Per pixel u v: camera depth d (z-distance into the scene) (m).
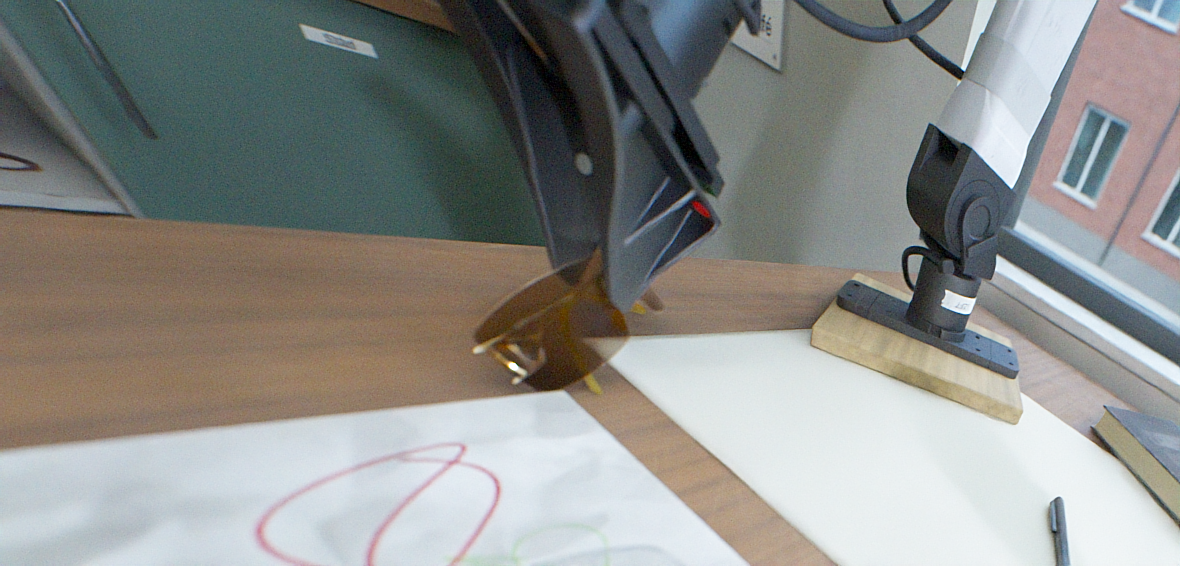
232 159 0.715
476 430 0.208
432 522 0.174
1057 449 0.445
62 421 0.151
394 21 0.752
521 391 0.235
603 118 0.196
